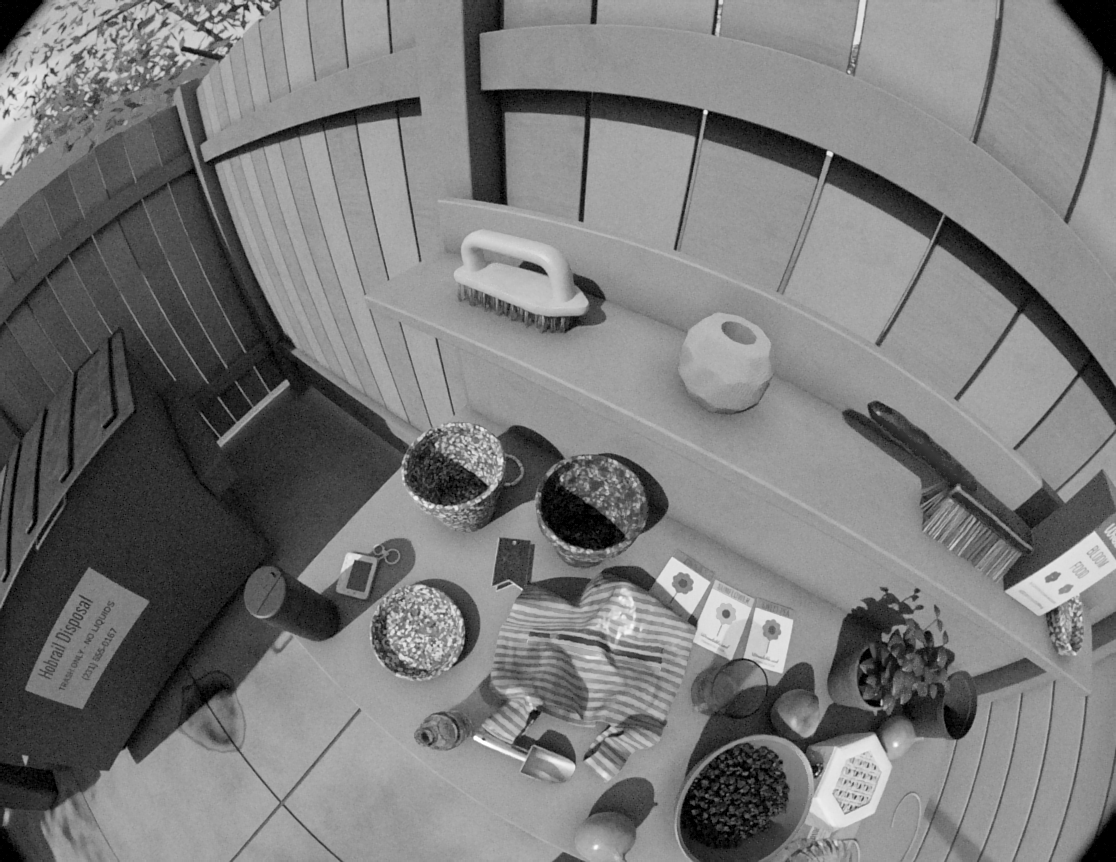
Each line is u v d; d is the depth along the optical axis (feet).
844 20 0.409
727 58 0.685
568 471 1.894
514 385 2.142
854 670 1.286
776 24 0.557
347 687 1.514
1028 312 0.567
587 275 1.375
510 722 1.398
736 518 1.820
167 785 2.048
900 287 0.934
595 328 1.288
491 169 1.514
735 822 1.051
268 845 2.072
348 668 1.575
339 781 2.924
